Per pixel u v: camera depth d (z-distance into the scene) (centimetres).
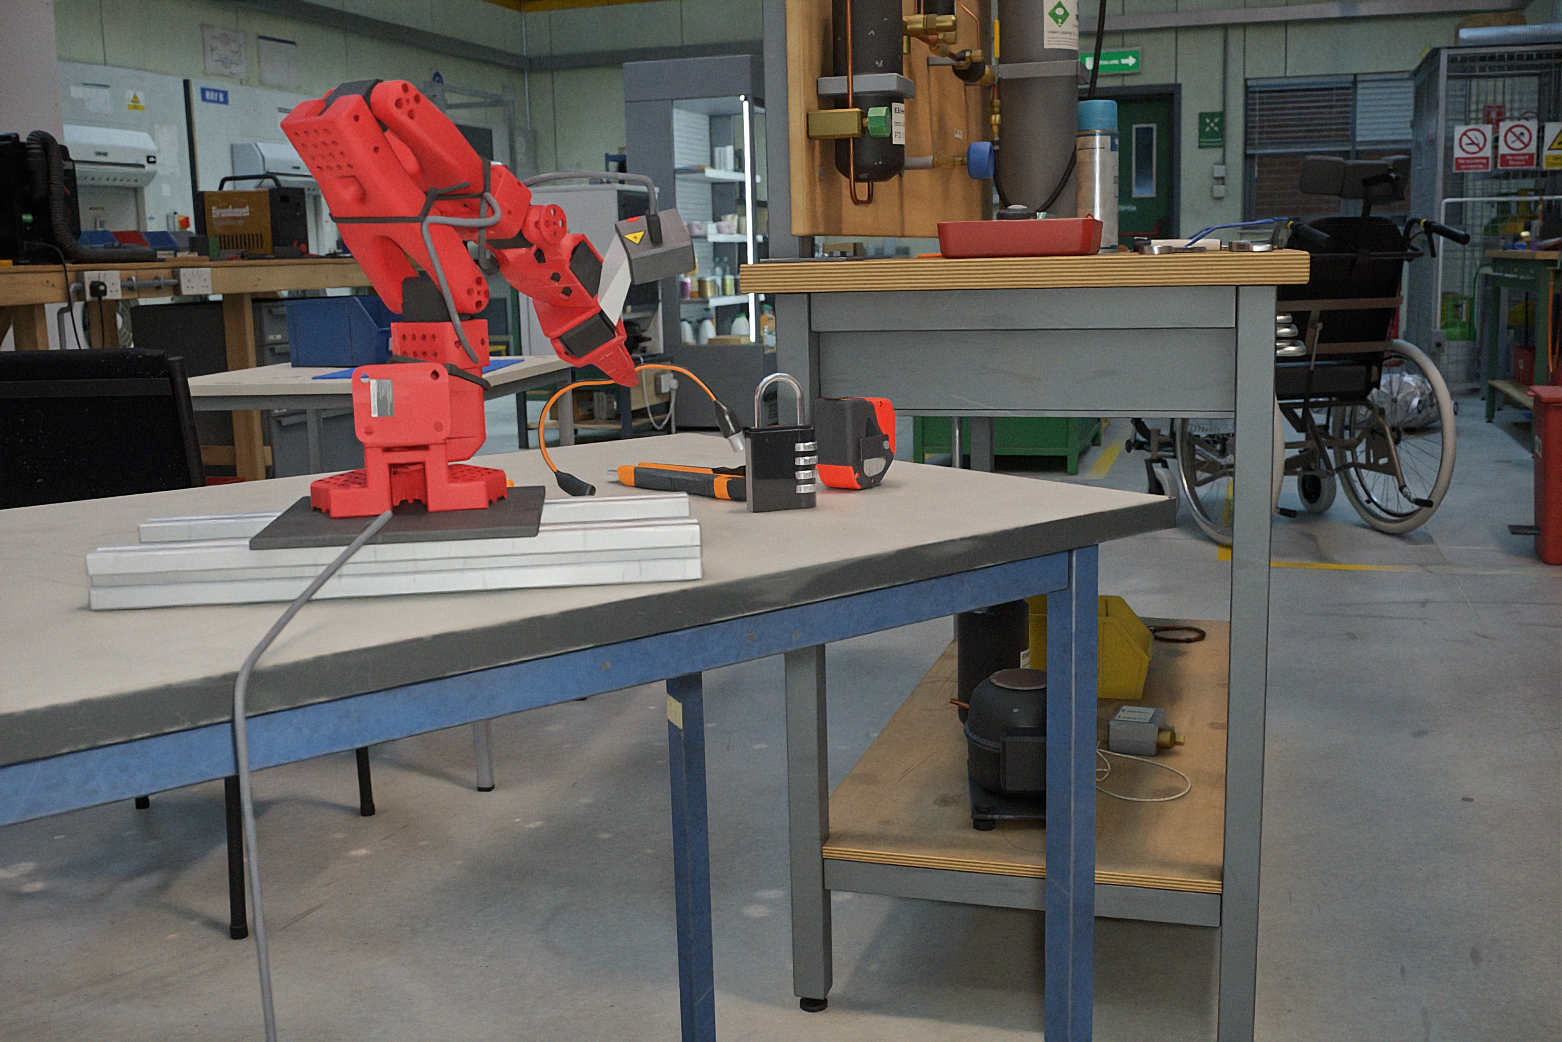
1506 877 215.8
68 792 66.0
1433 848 227.2
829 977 184.6
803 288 165.3
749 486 103.1
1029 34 258.3
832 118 165.2
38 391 194.9
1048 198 262.6
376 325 285.3
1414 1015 177.9
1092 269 155.9
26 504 201.3
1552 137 838.5
